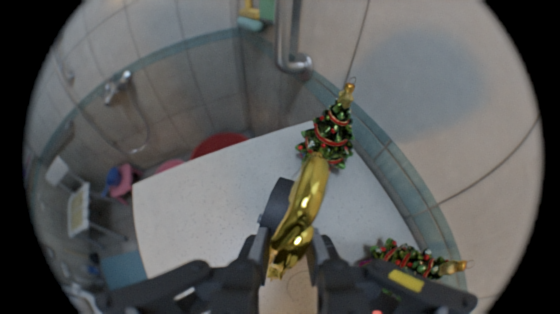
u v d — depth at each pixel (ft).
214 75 2.610
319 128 0.670
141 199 0.698
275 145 0.947
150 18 1.080
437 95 0.373
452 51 0.223
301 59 1.029
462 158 0.345
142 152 3.043
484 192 0.249
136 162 3.135
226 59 2.446
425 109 0.449
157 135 2.969
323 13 0.636
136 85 1.851
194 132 3.505
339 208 0.754
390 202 0.770
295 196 0.253
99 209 2.554
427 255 0.312
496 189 0.189
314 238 0.271
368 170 0.881
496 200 0.184
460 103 0.293
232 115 3.667
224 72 2.658
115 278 1.589
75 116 1.153
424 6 0.192
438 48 0.269
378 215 0.731
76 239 1.243
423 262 0.299
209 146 3.611
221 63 2.469
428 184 0.533
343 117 0.557
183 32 1.626
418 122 0.504
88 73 0.926
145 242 0.569
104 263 1.694
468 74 0.211
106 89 1.338
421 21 0.254
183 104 2.768
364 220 0.718
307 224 0.236
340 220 0.720
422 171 0.553
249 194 0.777
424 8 0.200
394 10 0.314
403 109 0.551
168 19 1.287
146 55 1.562
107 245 2.062
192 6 1.307
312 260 0.229
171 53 1.815
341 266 0.175
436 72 0.332
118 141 2.380
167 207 0.698
